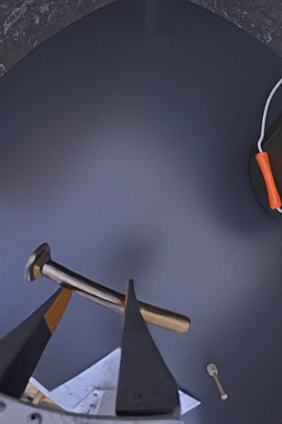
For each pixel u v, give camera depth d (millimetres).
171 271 368
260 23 368
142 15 448
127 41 433
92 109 409
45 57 439
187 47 424
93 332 359
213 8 432
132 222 381
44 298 370
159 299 363
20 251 382
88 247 378
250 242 368
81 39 442
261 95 403
